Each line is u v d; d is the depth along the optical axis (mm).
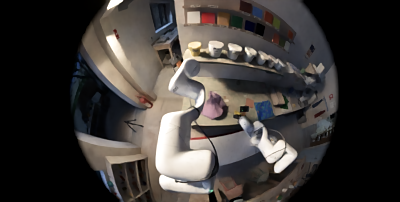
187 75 273
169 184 100
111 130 1090
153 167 947
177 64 366
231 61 565
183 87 261
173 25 2472
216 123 716
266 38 403
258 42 508
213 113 711
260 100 851
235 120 731
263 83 1001
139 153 1013
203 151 140
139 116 1509
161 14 1562
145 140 1248
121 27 420
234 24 390
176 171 91
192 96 286
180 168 96
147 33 1198
